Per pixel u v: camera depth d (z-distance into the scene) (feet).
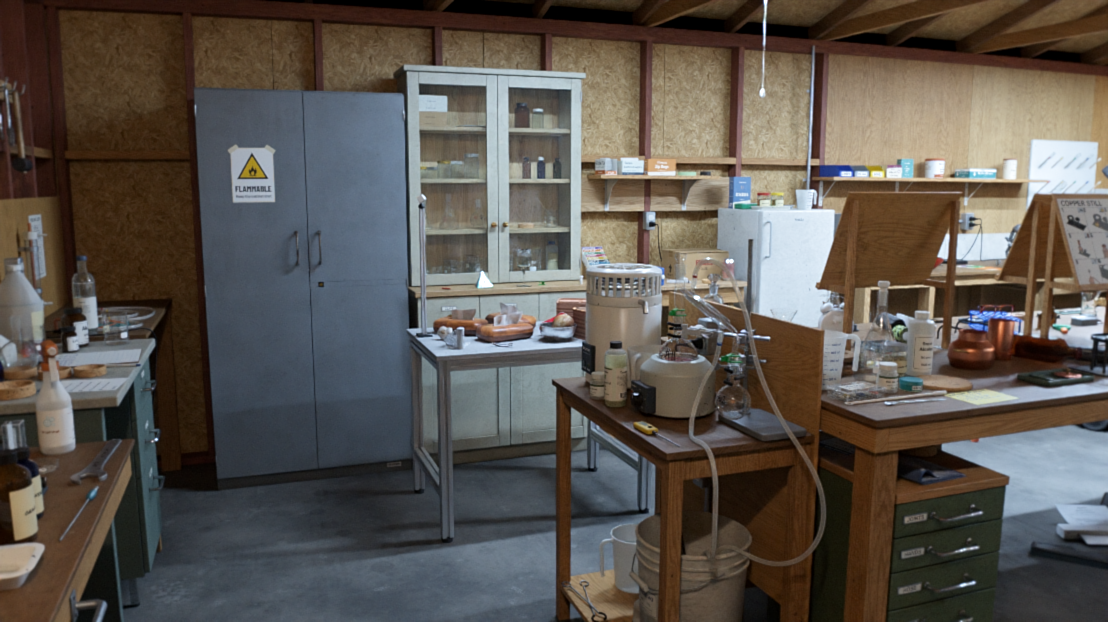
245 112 11.843
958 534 6.722
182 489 12.564
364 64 14.011
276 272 12.303
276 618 8.810
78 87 12.615
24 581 3.514
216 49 13.203
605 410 7.343
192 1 12.725
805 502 6.709
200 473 13.276
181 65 13.063
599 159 15.051
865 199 8.123
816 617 7.469
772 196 17.095
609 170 15.109
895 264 8.712
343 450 13.021
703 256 15.068
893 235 8.489
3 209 9.556
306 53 13.673
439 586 9.558
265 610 8.975
